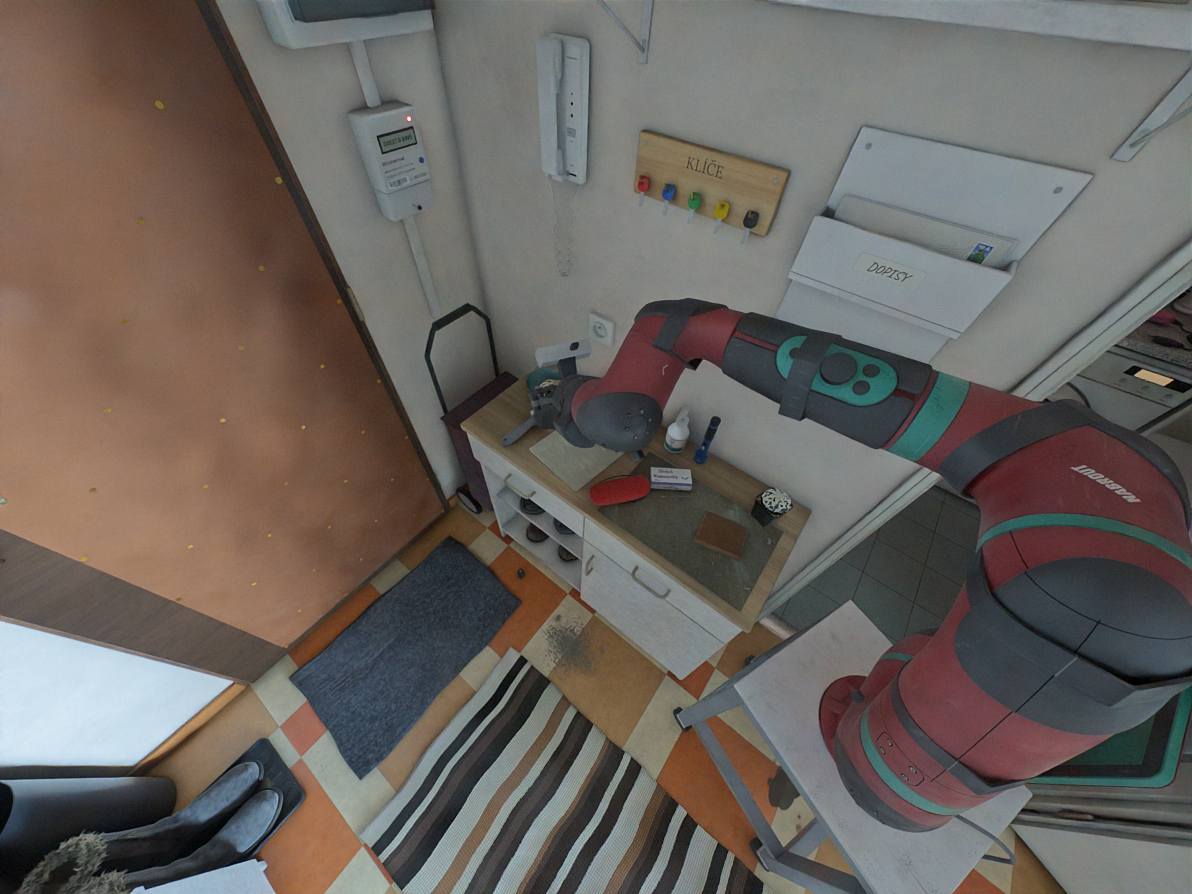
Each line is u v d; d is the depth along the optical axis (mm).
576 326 1205
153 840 1077
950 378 390
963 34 485
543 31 766
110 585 929
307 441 1119
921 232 601
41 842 945
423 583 1668
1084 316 563
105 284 687
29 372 670
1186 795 941
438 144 1030
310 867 1182
